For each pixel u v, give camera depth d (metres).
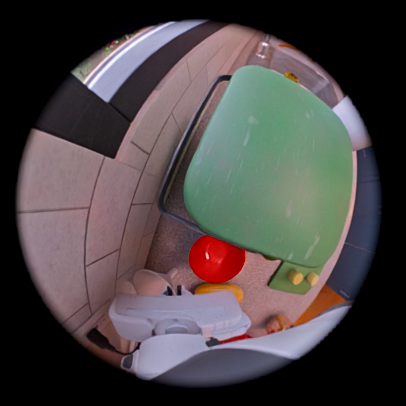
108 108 0.073
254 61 0.263
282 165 0.090
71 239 0.076
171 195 0.305
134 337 0.093
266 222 0.093
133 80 0.075
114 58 0.069
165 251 0.310
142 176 0.169
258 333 0.290
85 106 0.051
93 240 0.108
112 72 0.069
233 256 0.275
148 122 0.126
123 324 0.093
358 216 0.706
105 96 0.069
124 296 0.150
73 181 0.067
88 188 0.085
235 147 0.093
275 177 0.091
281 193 0.091
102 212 0.114
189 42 0.084
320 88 0.301
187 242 0.304
